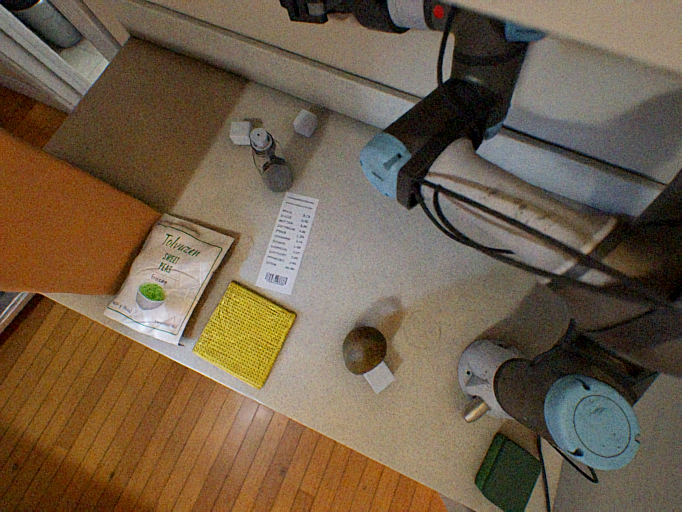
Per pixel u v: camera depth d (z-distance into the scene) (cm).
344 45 47.2
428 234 54.3
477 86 24.4
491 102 25.0
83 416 128.2
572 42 33.8
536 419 31.4
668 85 33.8
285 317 49.9
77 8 65.4
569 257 17.1
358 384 47.8
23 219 33.4
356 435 45.9
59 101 147.0
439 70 21.1
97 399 129.9
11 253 33.7
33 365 133.5
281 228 54.6
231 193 56.5
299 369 48.4
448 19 20.1
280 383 47.9
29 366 133.4
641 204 49.6
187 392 130.5
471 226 54.6
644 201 48.7
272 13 47.2
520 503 40.9
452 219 55.0
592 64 35.0
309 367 48.5
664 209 17.8
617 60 33.6
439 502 119.8
